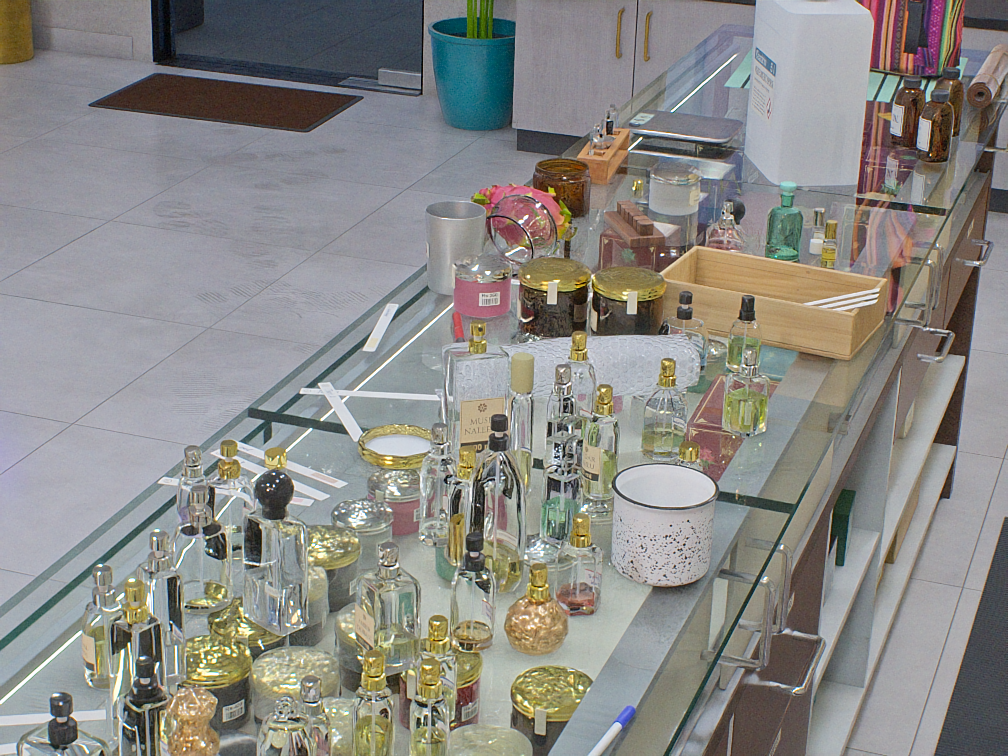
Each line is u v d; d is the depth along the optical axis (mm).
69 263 5060
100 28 7033
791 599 2236
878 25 3443
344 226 5401
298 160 5960
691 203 2698
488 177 5860
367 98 6646
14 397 4270
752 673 2060
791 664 2316
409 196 5667
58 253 5128
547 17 5888
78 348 4537
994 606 3544
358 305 4848
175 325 4687
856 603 3016
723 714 1941
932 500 3680
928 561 3704
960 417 3897
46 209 5456
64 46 7100
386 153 6057
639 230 2578
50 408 4223
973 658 3374
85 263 5064
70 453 4020
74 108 6417
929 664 3359
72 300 4818
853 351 2240
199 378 4398
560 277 2244
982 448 4182
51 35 7102
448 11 6575
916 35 3376
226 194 5631
